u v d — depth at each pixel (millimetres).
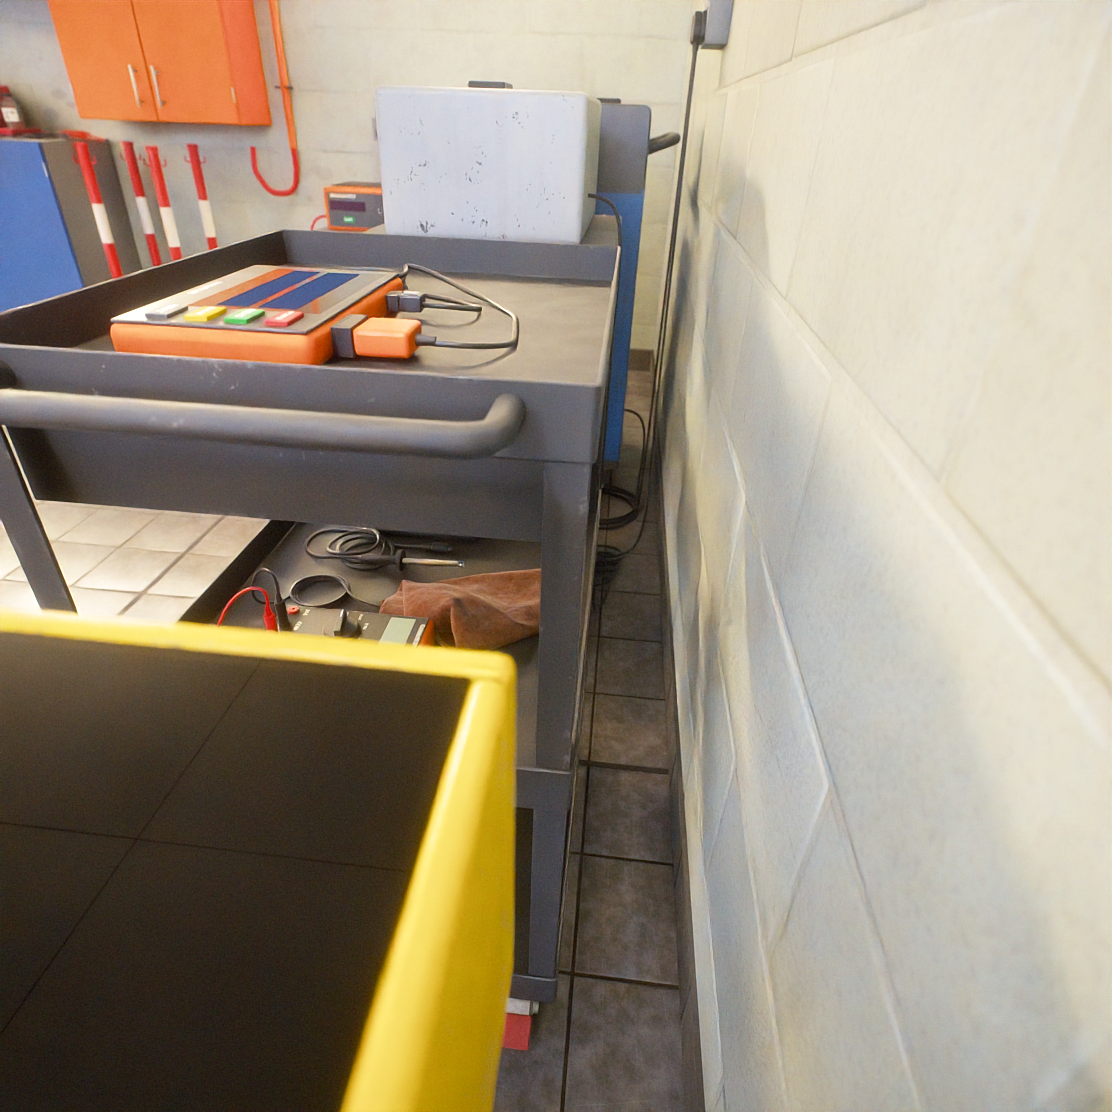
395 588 955
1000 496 304
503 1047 937
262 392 472
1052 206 286
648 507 2263
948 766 329
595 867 1167
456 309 735
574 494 492
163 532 2035
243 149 3176
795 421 659
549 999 857
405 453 409
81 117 2905
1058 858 249
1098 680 239
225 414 412
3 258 3104
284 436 410
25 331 569
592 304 835
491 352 652
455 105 1083
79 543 1972
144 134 3187
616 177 1769
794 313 704
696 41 1481
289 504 565
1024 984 262
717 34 1443
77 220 3072
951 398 358
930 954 331
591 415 455
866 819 417
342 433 406
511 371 605
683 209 2289
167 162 3239
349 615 834
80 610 1711
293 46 2945
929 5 432
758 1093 592
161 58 2761
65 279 3123
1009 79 328
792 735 583
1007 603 296
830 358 572
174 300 638
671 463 1929
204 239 3404
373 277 755
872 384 470
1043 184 294
